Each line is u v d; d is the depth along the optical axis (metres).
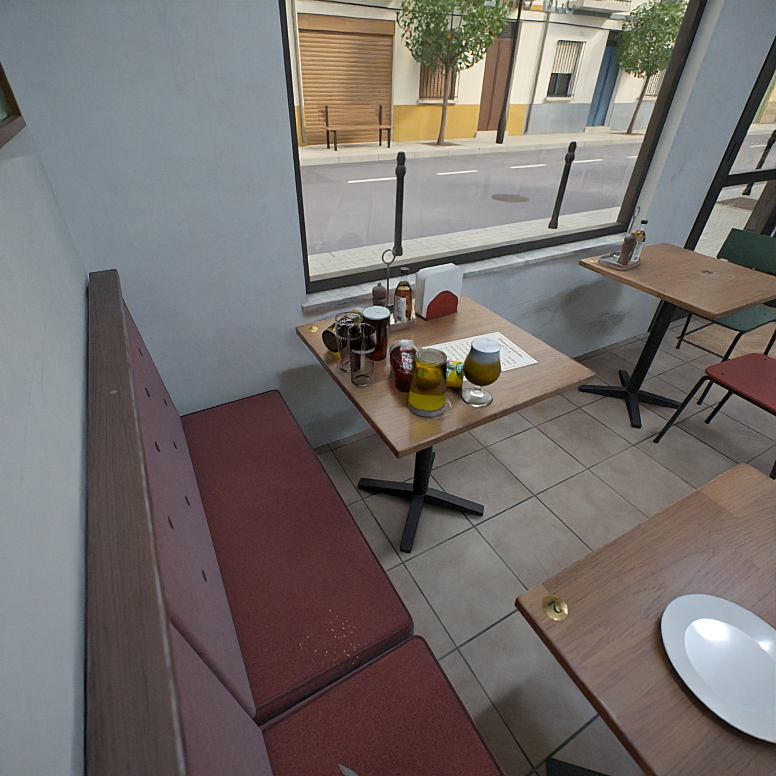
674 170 2.276
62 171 1.094
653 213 2.385
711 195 2.547
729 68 2.071
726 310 1.656
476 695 1.251
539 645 1.364
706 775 0.542
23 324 0.566
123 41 1.024
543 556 1.619
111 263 1.253
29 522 0.409
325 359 1.318
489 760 0.781
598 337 2.801
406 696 0.857
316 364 1.807
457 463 2.000
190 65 1.106
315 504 1.236
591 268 2.048
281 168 1.340
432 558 1.604
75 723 0.378
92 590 0.462
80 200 1.142
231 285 1.457
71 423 0.641
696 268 2.022
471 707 1.226
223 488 1.277
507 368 1.293
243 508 1.220
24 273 0.640
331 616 0.981
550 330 2.498
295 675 0.884
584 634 0.678
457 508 1.766
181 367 1.525
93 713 0.374
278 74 1.207
